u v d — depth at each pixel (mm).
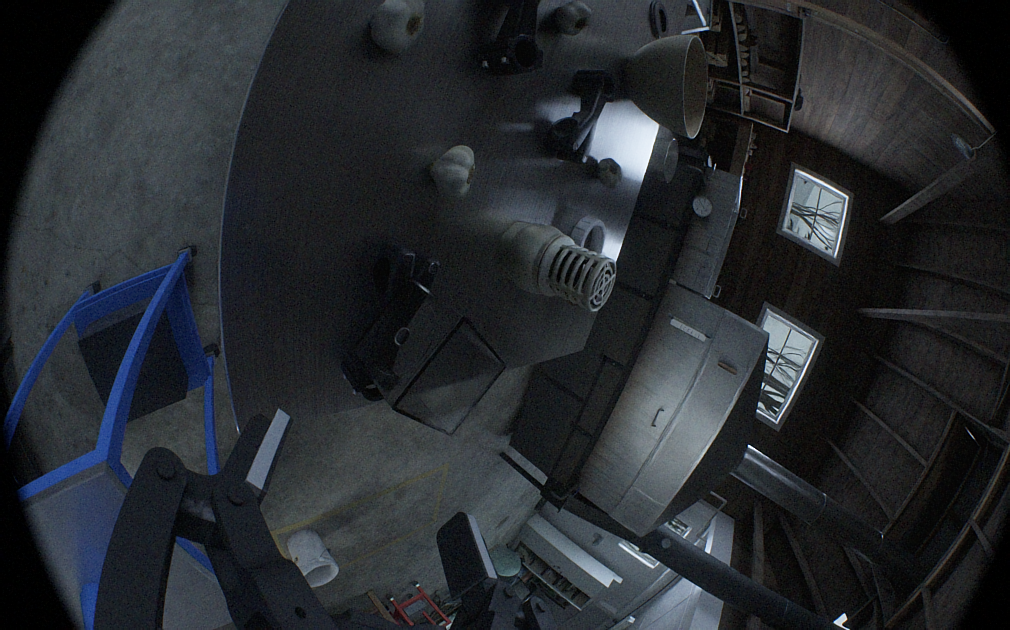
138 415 317
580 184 421
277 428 73
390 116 190
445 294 328
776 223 2712
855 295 2093
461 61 201
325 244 204
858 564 1092
